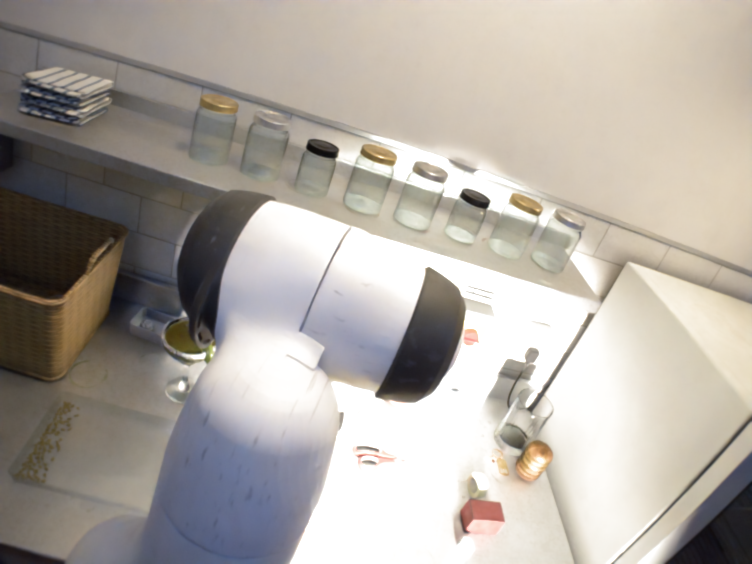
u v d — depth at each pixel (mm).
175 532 253
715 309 1055
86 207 1059
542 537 946
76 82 821
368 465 985
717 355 820
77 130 792
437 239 923
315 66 955
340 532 822
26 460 701
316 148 859
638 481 861
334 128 1008
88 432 802
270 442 240
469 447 1129
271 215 323
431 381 310
